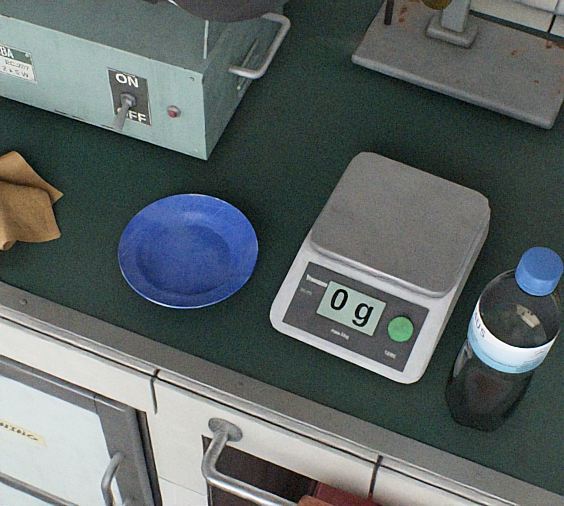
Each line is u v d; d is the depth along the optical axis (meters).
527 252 0.717
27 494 1.291
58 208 0.989
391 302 0.890
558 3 1.157
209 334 0.915
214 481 0.872
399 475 0.851
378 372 0.882
